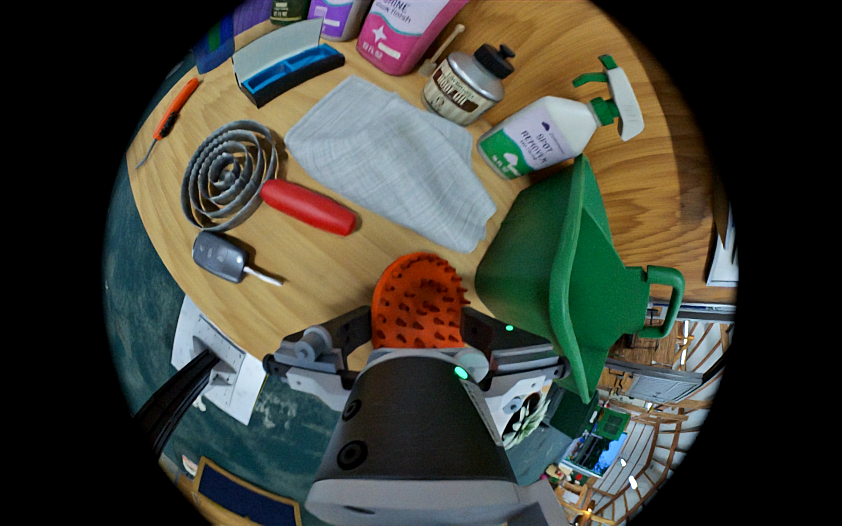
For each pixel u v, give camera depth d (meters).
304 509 0.669
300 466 0.767
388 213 0.171
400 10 0.075
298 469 0.755
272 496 0.530
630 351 2.066
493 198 0.257
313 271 0.158
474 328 0.146
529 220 0.203
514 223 0.229
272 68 0.095
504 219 0.267
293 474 0.726
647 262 0.215
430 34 0.111
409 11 0.075
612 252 0.150
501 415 0.180
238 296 0.124
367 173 0.145
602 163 0.179
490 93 0.150
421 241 0.206
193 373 0.201
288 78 0.109
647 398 1.204
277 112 0.125
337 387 0.074
